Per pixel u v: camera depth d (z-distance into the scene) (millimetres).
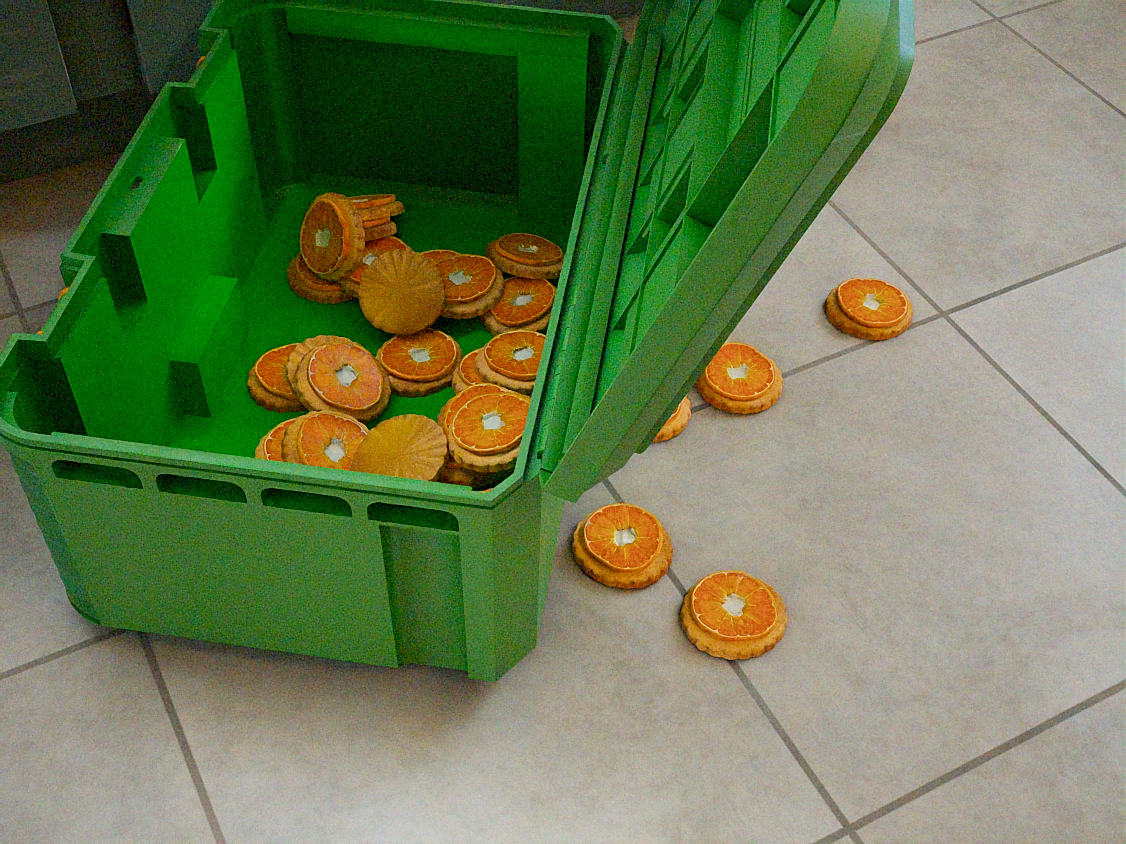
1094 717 804
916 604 854
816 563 874
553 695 804
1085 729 798
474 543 689
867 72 477
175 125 898
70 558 761
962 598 858
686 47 860
